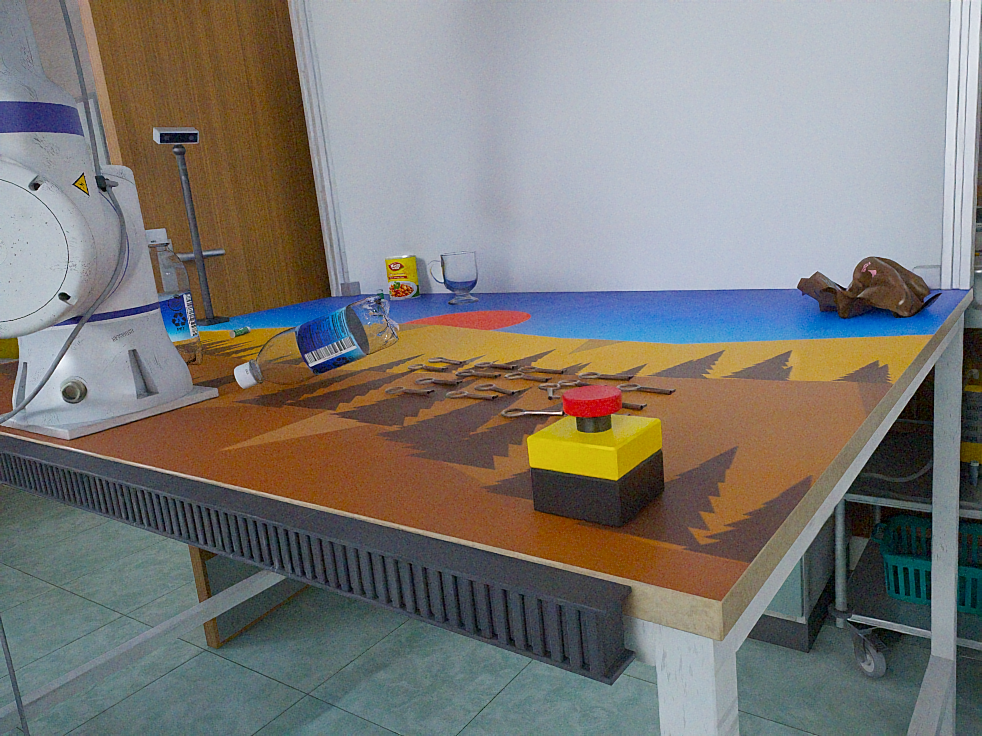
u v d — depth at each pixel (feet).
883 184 4.219
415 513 1.798
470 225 5.970
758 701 5.301
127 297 2.981
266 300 6.966
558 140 5.343
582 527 1.631
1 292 2.233
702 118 4.718
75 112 2.429
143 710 5.915
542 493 1.711
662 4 4.709
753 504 1.661
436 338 4.163
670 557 1.463
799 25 4.289
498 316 4.727
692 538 1.532
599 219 5.292
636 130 4.988
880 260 3.616
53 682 5.130
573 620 1.369
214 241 6.469
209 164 6.412
